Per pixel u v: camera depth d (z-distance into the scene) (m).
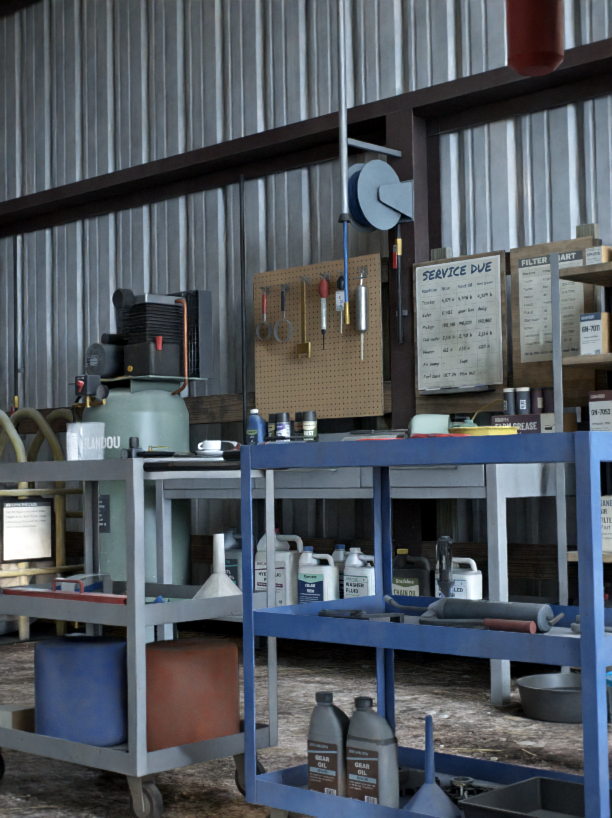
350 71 6.367
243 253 6.463
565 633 2.709
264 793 2.778
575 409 5.449
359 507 6.266
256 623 2.806
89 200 7.636
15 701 4.908
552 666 5.489
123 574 6.153
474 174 5.829
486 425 5.753
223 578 3.387
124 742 3.445
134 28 7.475
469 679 5.233
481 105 5.801
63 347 7.862
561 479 4.774
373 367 5.923
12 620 6.894
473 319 5.546
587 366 4.861
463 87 5.631
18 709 3.566
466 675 5.297
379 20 6.231
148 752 3.092
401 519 5.807
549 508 5.524
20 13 8.294
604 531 4.761
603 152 5.388
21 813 3.260
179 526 6.283
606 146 5.379
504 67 5.488
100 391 6.168
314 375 6.169
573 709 4.274
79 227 7.804
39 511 6.767
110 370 6.453
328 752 2.746
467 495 4.749
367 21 6.279
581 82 5.460
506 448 2.380
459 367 5.590
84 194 7.472
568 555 4.751
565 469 4.999
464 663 5.672
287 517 6.563
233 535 6.057
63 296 7.874
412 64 6.084
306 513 6.475
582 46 5.234
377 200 5.654
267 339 6.351
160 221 7.281
